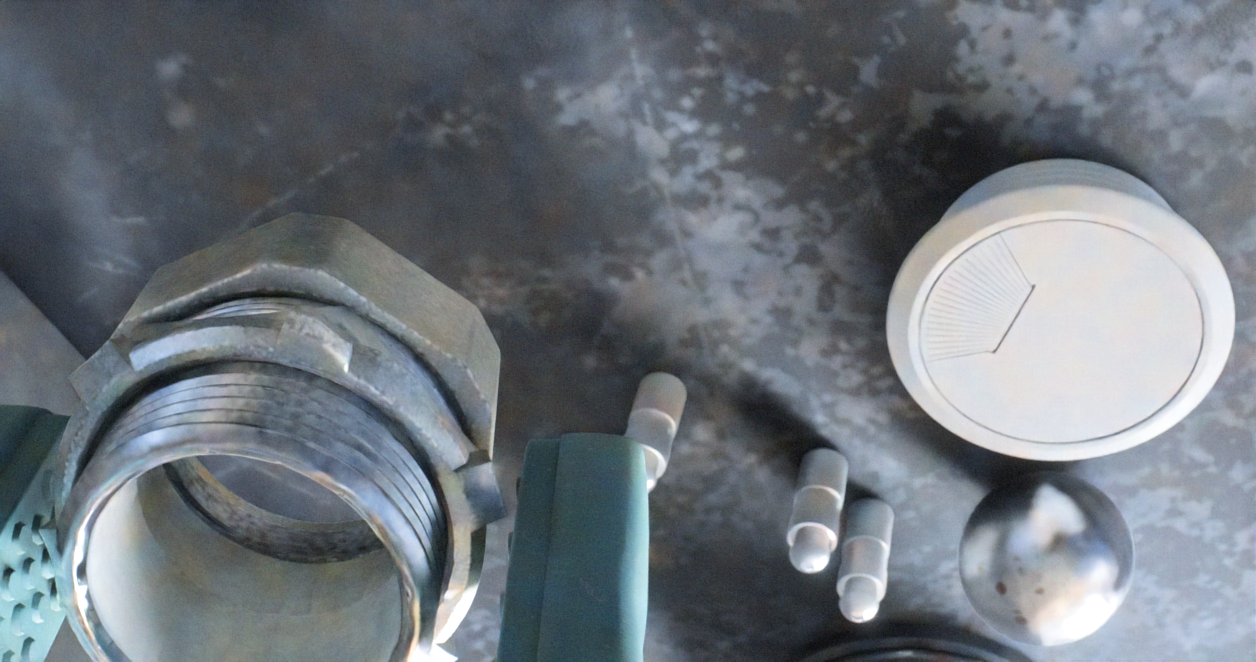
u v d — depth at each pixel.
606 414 0.378
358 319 0.132
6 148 0.365
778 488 0.382
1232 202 0.333
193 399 0.118
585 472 0.136
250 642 0.130
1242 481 0.367
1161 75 0.321
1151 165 0.331
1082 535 0.339
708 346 0.365
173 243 0.371
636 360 0.369
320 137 0.351
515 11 0.331
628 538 0.129
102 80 0.352
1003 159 0.334
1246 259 0.339
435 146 0.348
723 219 0.348
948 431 0.368
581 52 0.334
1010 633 0.343
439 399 0.139
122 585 0.122
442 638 0.132
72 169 0.365
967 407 0.332
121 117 0.356
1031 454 0.337
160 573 0.130
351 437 0.120
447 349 0.140
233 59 0.345
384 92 0.344
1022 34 0.321
